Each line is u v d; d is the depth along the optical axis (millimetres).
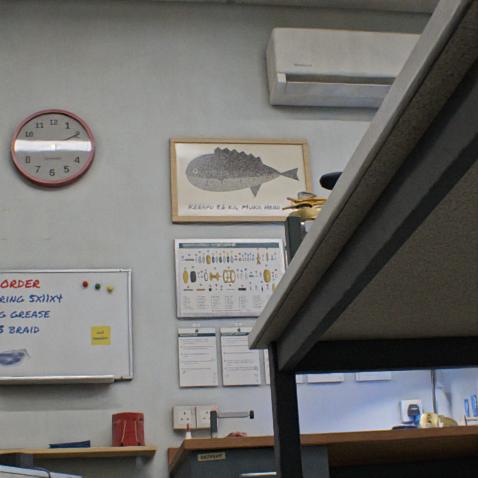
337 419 3351
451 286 1123
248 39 3928
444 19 565
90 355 3287
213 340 3382
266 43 3934
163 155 3652
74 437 3179
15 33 3763
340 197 831
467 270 1063
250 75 3859
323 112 3845
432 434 2607
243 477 2508
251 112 3790
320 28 4010
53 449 2993
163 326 3384
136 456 3175
